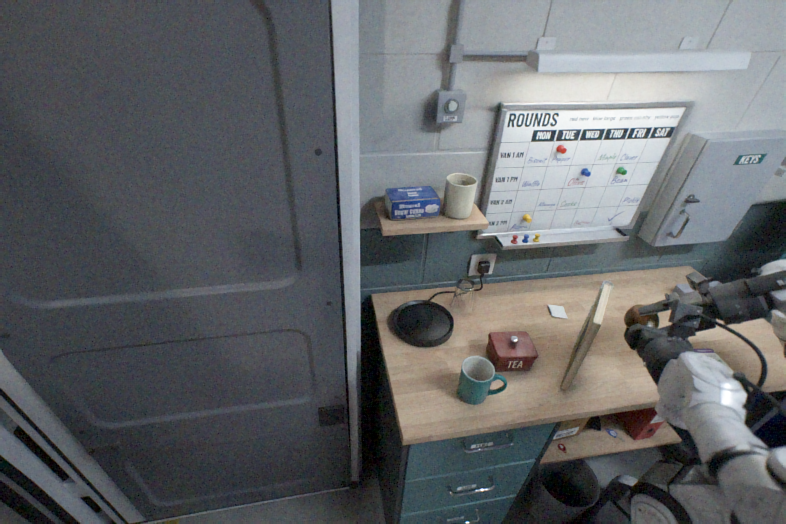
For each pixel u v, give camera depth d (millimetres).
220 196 757
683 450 1525
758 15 959
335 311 981
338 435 1328
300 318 974
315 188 774
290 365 1086
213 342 983
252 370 1070
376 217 1122
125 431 1114
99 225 748
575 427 1490
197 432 1178
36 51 576
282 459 1377
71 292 824
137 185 715
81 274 803
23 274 780
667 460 1122
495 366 1028
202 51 610
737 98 1084
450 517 1302
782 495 418
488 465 1105
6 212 703
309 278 904
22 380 947
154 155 690
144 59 603
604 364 1070
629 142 1092
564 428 1472
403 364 1055
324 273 903
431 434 894
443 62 903
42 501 1190
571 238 1227
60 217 725
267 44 620
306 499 1586
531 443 1067
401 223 992
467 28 866
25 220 717
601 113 1026
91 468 1209
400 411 939
